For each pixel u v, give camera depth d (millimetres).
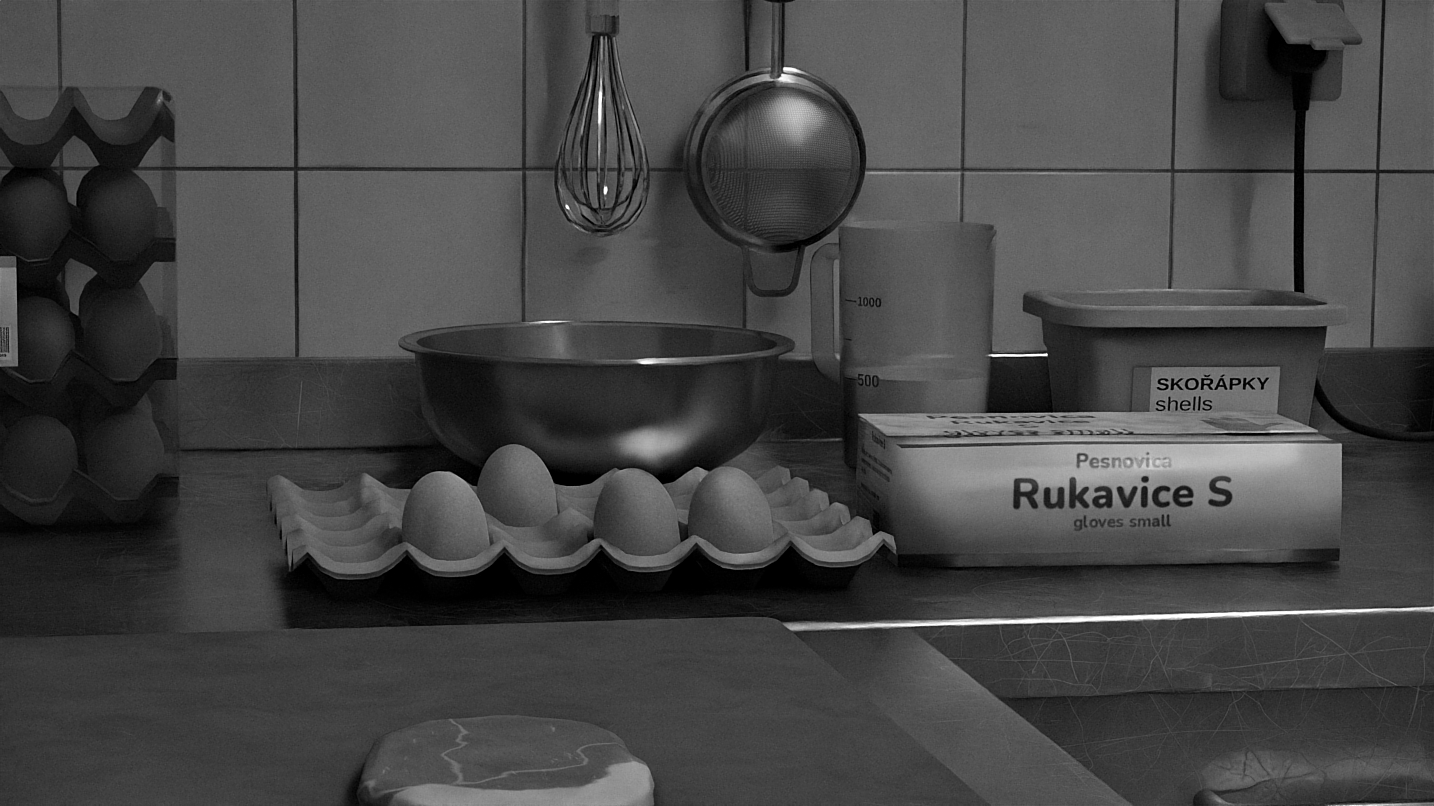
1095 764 1492
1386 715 1517
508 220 2046
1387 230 2161
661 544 1488
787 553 1510
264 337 2026
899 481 1571
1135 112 2117
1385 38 2145
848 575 1516
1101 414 1697
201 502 1775
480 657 1192
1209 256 2139
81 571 1544
